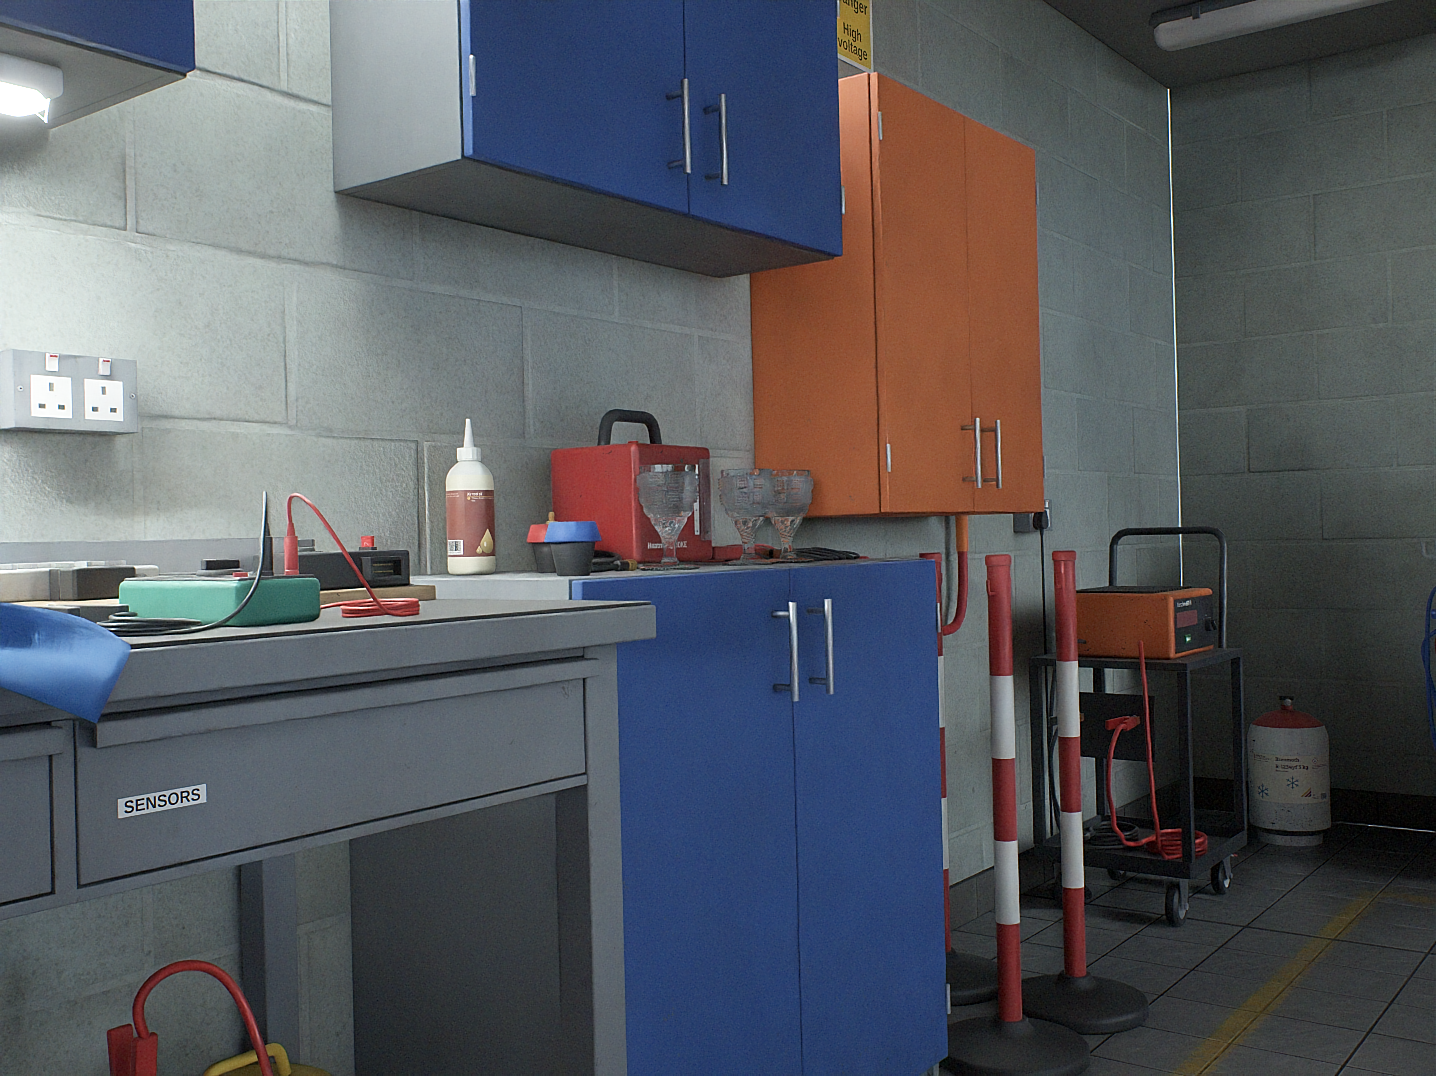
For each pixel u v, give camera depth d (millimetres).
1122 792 4266
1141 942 3222
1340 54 4422
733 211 2228
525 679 1324
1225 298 4646
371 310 1993
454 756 1282
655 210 2102
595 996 1425
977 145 2892
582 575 1784
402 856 1871
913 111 2674
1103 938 3261
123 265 1691
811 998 2051
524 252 2243
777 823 1991
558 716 1394
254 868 1770
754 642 1956
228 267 1808
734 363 2698
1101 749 3394
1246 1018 2712
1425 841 4158
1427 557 3812
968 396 2833
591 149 1959
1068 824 2760
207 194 1785
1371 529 4384
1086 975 2762
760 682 1965
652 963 1762
